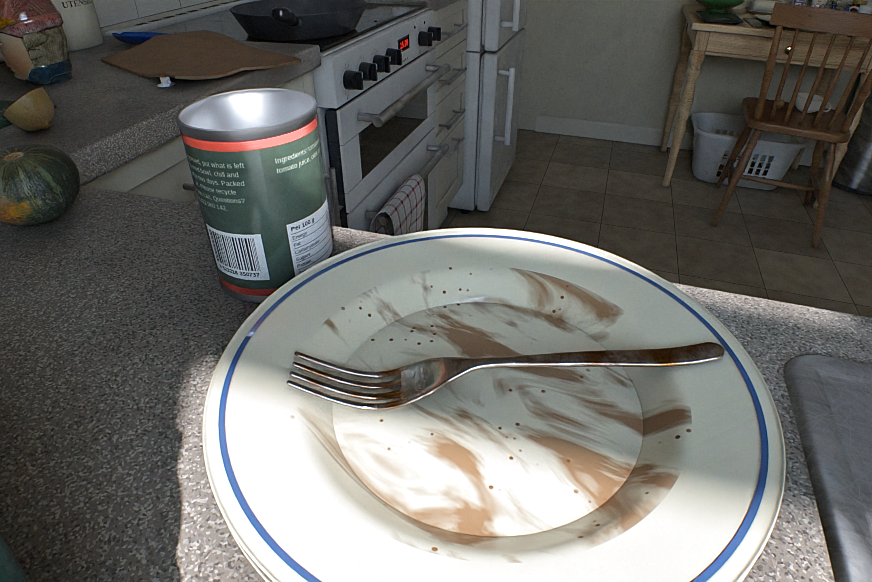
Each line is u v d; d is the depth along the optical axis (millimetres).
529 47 2996
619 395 247
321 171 318
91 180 565
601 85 2988
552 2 2832
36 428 247
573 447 223
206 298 333
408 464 217
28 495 218
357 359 267
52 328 308
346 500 189
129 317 317
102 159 573
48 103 582
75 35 950
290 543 171
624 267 301
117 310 323
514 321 291
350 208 1149
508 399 246
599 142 3091
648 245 2152
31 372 278
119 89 733
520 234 330
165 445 241
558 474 213
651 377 247
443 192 2026
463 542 182
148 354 291
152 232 401
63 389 269
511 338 280
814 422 246
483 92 2019
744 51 2177
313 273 296
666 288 285
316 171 309
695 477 194
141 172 656
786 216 2367
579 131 3153
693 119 2650
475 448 223
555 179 2666
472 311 299
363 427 232
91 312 321
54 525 207
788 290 1900
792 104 1983
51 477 226
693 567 164
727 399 223
